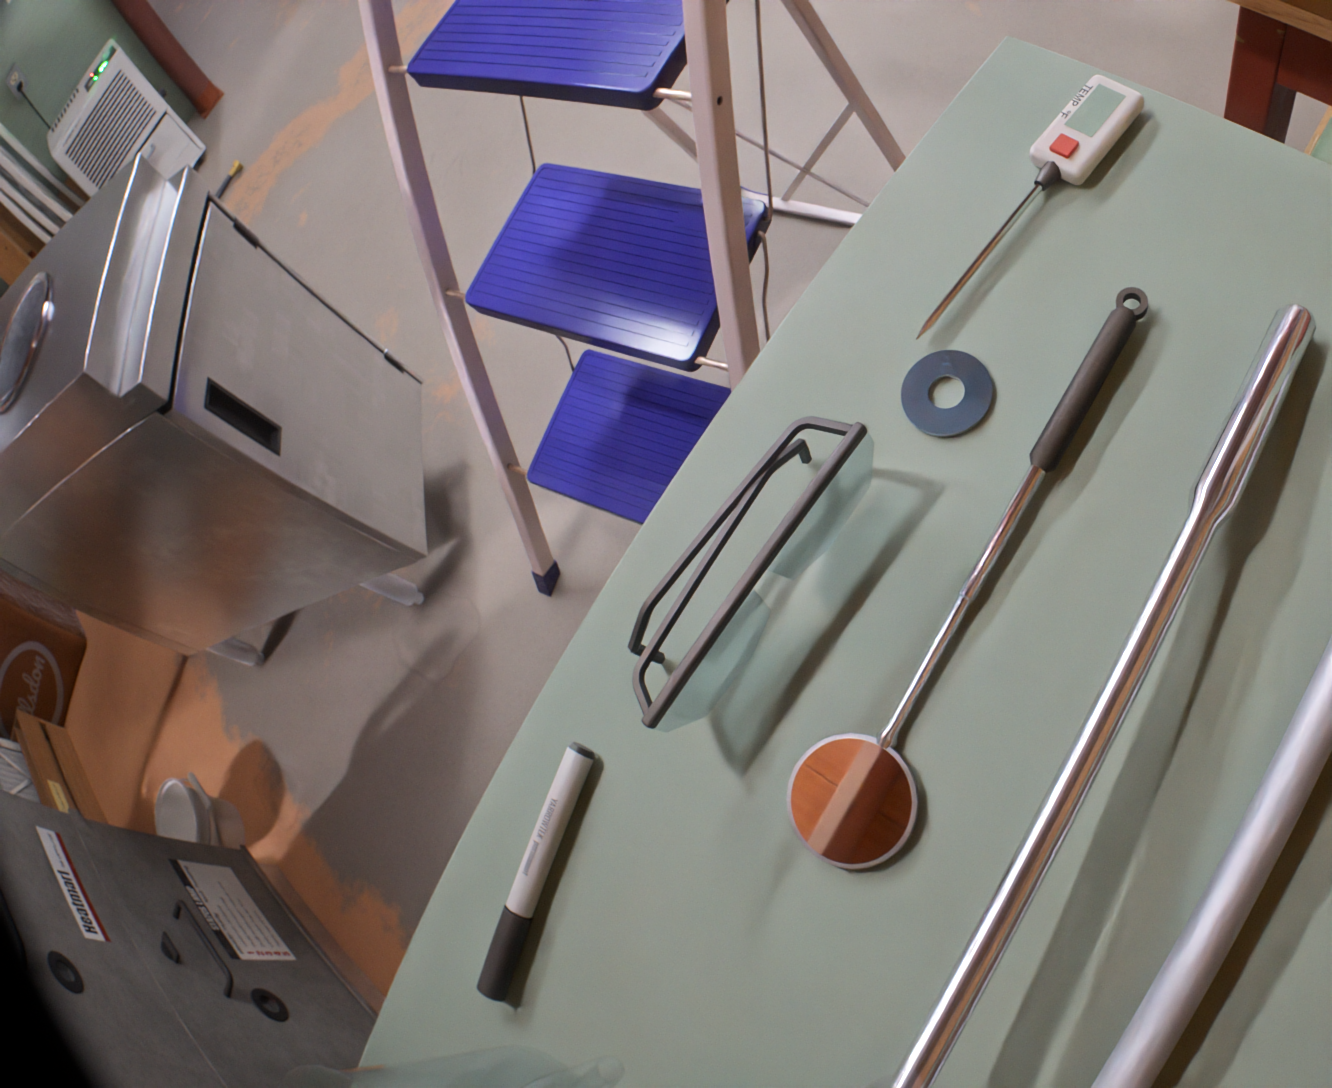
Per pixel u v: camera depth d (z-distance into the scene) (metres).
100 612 0.847
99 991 0.426
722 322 0.828
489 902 0.355
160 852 0.785
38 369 0.549
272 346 0.874
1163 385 0.451
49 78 1.186
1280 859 0.368
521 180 1.598
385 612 1.273
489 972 0.329
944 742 0.389
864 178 1.562
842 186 1.557
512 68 0.710
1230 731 0.389
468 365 0.996
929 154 0.508
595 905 0.358
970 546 0.422
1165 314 0.466
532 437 1.388
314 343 0.972
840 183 1.559
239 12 1.998
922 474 0.436
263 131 1.740
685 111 1.642
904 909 0.362
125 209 0.627
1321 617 0.407
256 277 0.856
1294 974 0.349
